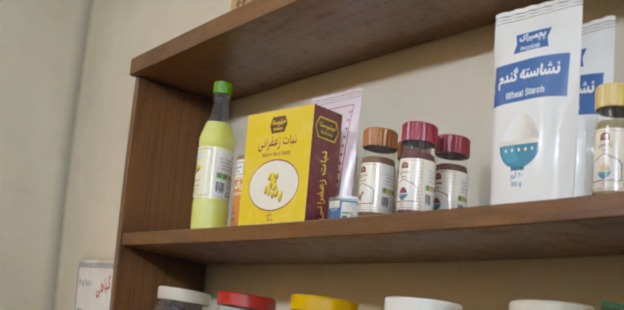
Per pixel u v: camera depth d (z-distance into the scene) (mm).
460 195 1123
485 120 1219
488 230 929
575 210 815
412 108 1354
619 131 844
